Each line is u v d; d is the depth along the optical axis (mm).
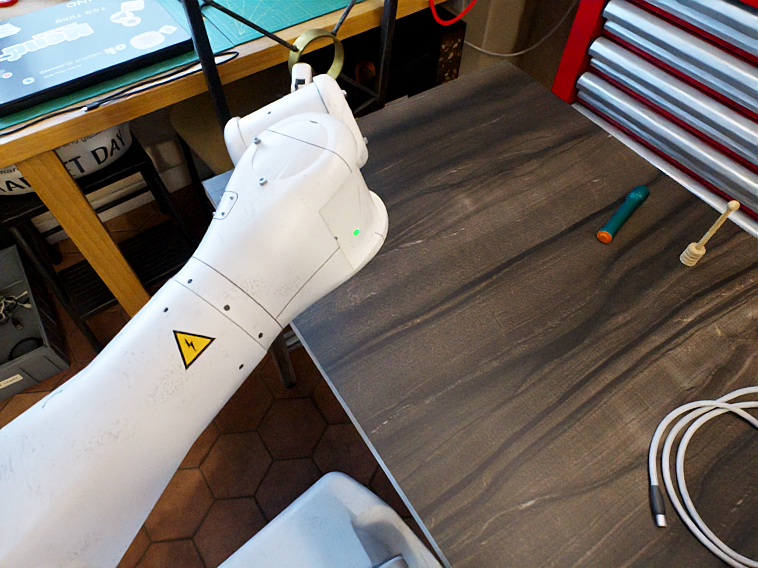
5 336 1414
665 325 619
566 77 1169
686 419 546
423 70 1439
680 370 585
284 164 323
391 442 538
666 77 998
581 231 704
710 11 867
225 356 303
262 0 992
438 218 717
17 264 1477
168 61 875
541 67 1789
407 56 1532
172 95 862
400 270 666
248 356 316
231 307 305
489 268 668
